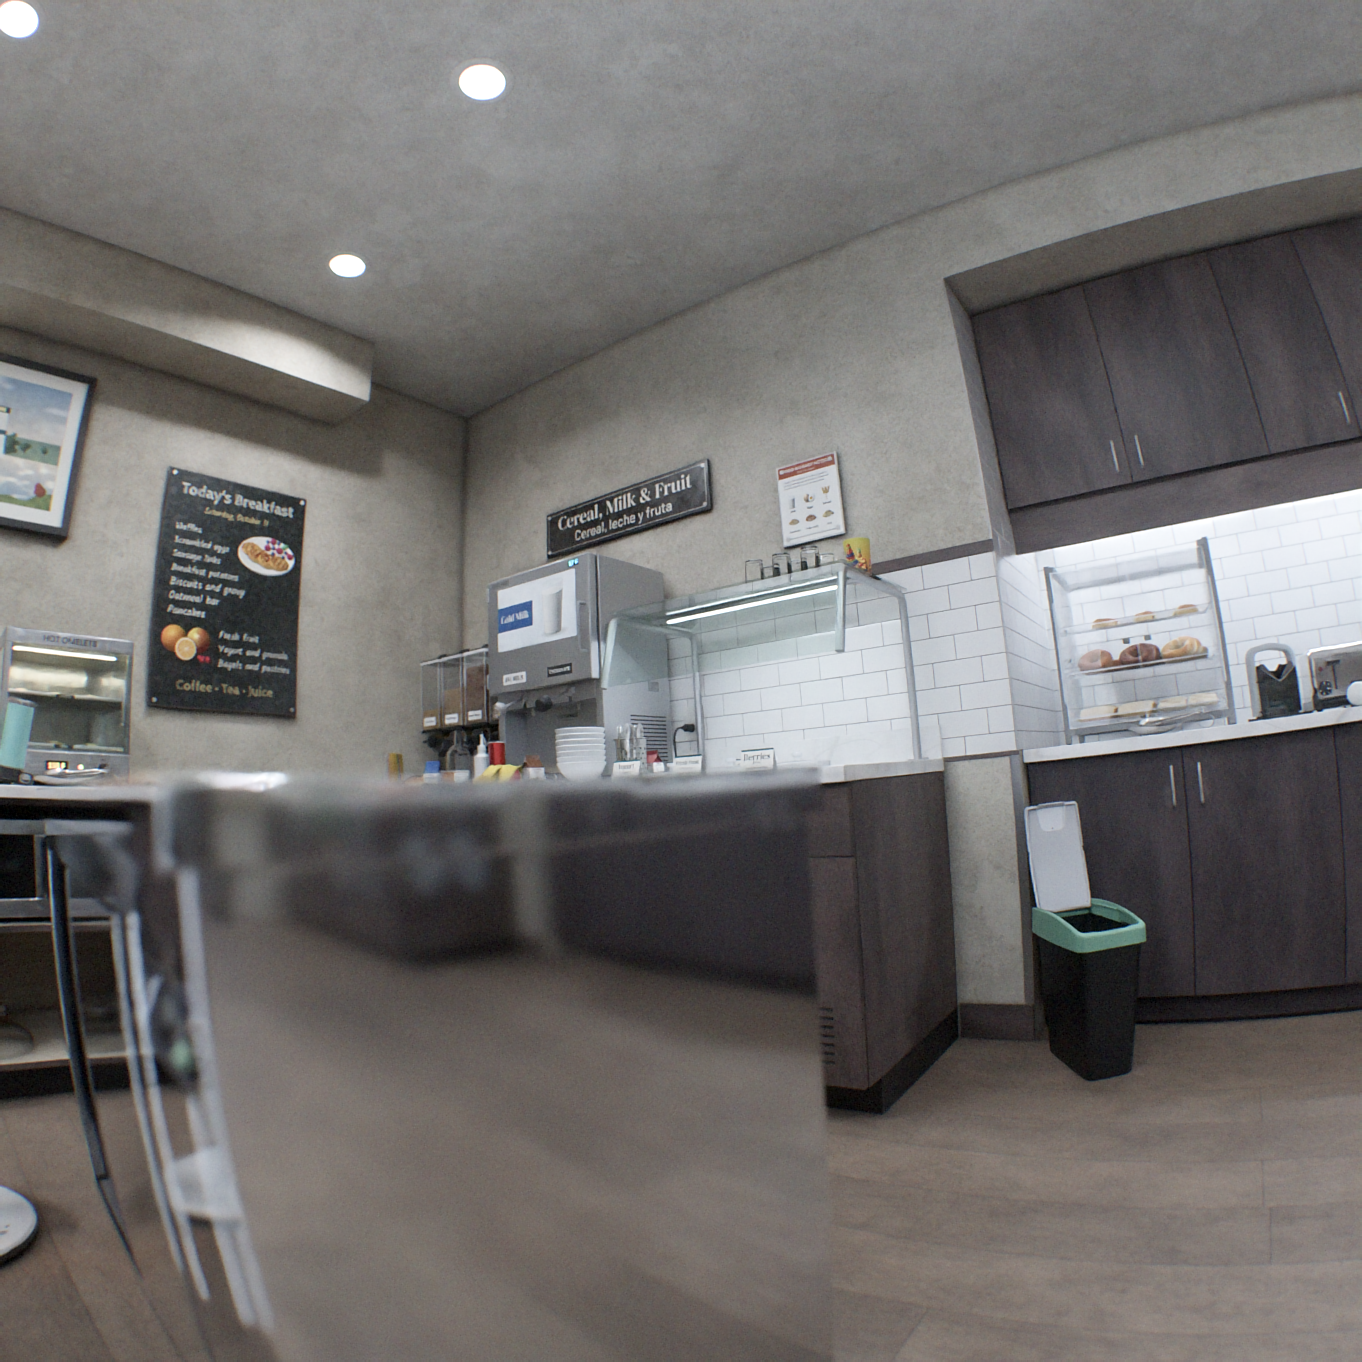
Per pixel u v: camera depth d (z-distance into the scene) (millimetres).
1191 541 2512
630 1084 531
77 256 1941
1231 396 2101
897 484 2450
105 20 1209
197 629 2522
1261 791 1799
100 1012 594
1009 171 2256
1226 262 2115
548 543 3311
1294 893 1706
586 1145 487
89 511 2219
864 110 2009
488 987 458
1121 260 2273
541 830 504
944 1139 1460
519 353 3280
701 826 630
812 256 2730
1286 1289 685
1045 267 2342
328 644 3014
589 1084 502
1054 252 2257
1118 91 1843
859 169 2273
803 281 2741
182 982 340
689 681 2829
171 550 2465
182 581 2492
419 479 3523
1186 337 2192
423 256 2530
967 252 2377
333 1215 339
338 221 2260
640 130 2059
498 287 2783
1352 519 2177
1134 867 1972
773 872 712
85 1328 620
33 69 1246
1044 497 2437
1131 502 2293
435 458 3619
